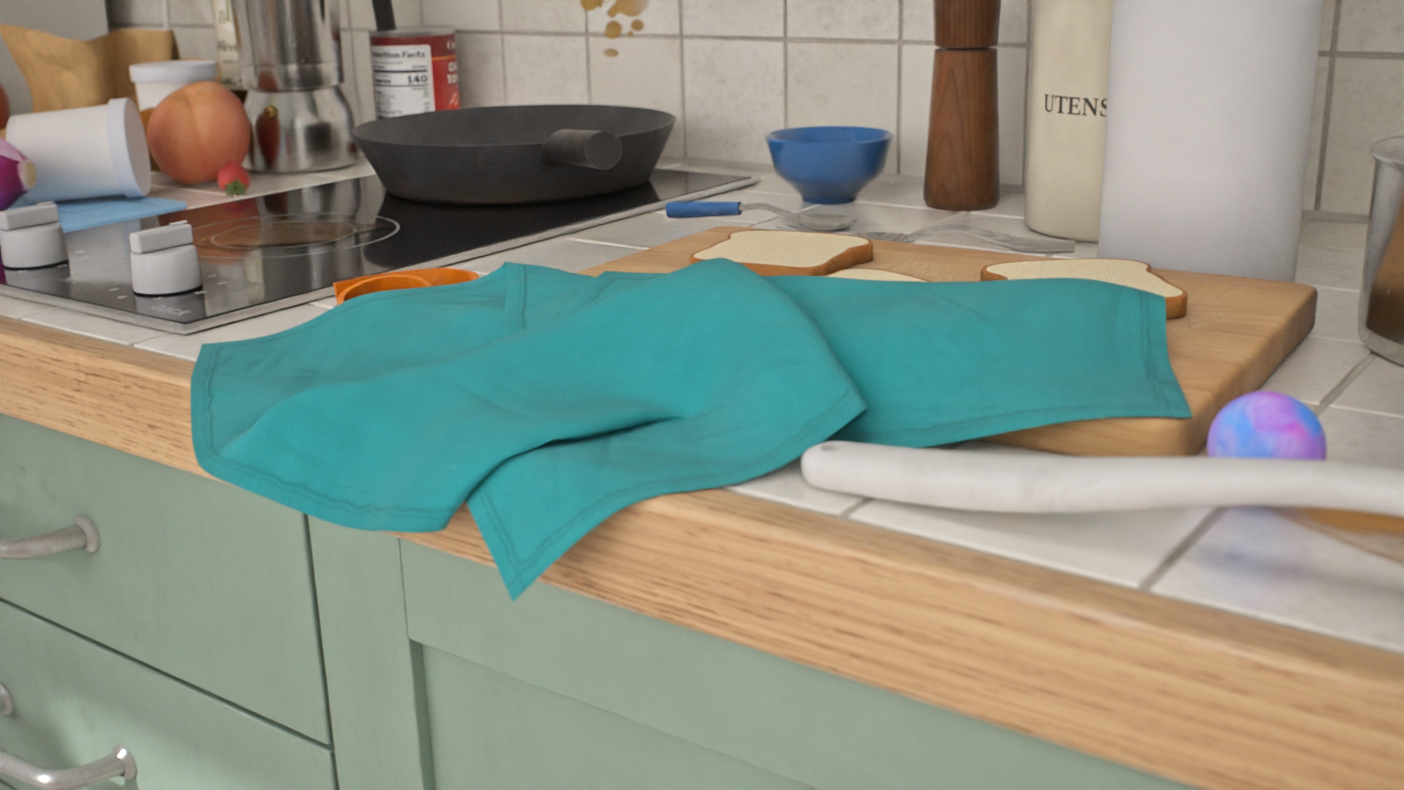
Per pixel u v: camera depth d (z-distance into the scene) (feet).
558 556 1.621
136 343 2.318
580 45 4.066
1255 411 1.503
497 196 3.265
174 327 2.341
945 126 3.146
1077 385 1.720
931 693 1.449
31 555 2.484
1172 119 2.320
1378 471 1.282
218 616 2.364
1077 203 2.822
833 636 1.505
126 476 2.422
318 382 2.055
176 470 2.325
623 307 1.950
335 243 2.933
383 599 2.086
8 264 2.789
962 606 1.400
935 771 1.575
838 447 1.637
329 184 3.654
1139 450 1.645
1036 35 2.851
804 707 1.664
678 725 1.794
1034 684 1.374
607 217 3.145
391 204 3.351
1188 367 1.806
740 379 1.801
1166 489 1.376
